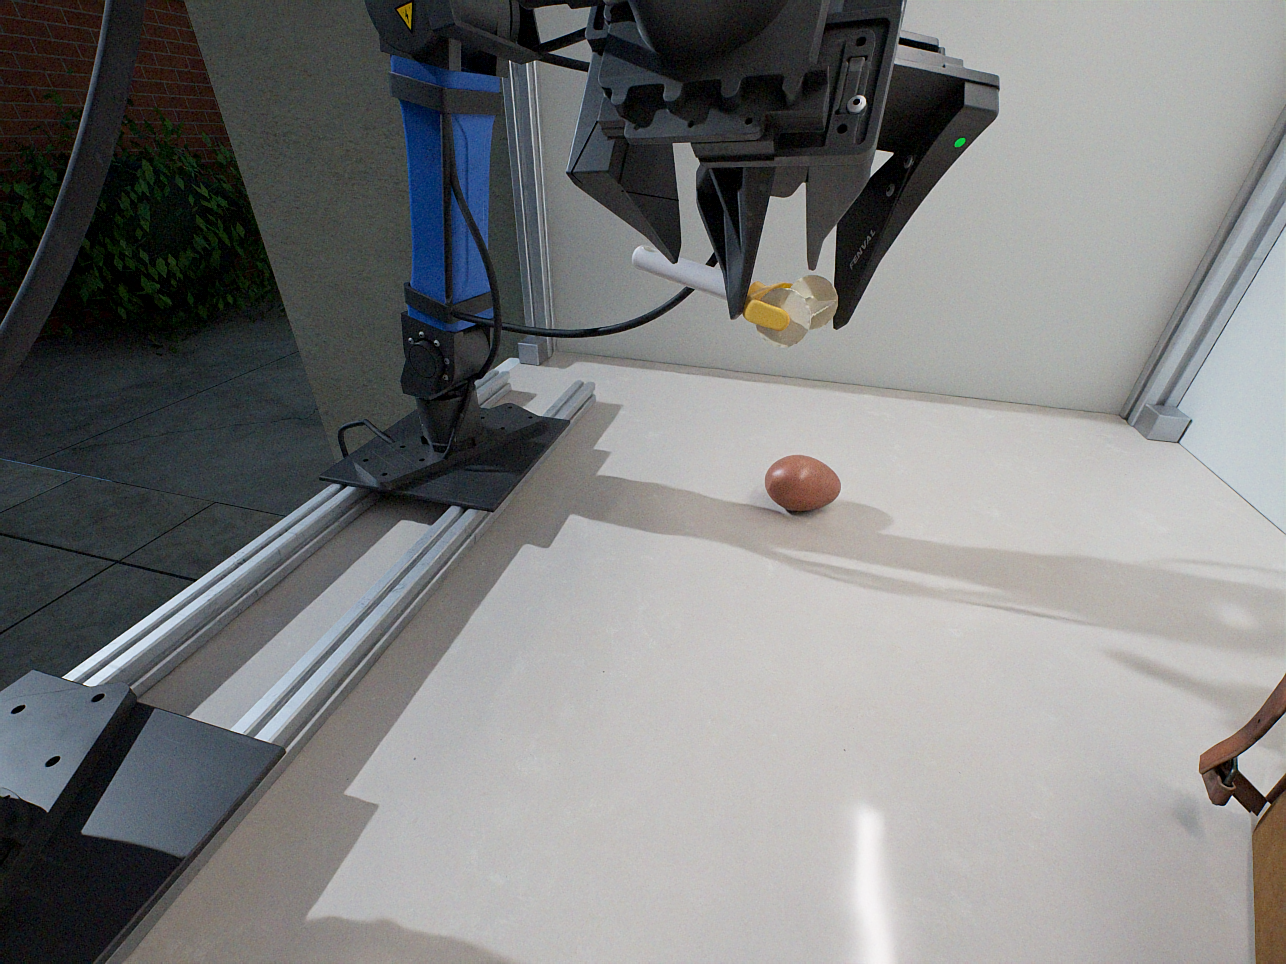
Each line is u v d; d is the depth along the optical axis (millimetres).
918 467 665
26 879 257
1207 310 682
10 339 140
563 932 273
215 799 289
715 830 315
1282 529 569
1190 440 713
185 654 405
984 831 317
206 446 2194
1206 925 281
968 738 366
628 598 470
